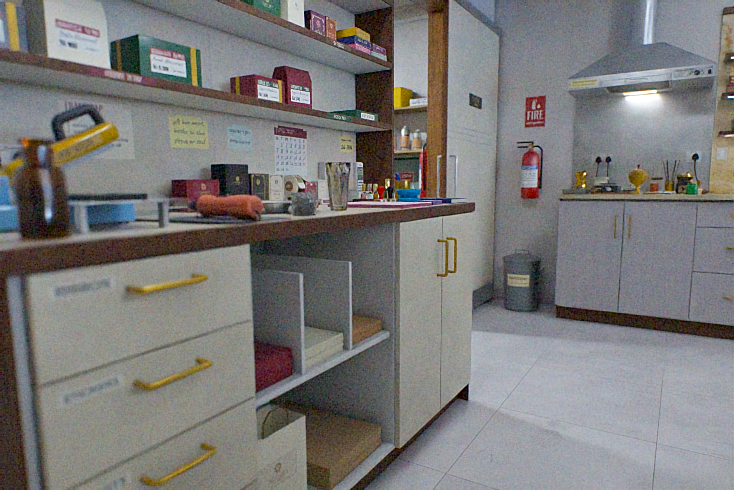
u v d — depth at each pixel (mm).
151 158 1498
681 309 3193
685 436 1944
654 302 3269
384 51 2251
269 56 1890
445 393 2008
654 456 1804
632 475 1688
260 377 1171
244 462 1061
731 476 1678
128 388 821
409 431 1745
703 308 3130
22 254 675
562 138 3894
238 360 1027
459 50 3341
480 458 1800
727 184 3367
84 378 758
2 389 699
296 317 1263
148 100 1466
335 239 1721
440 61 3309
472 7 3466
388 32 2266
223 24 1627
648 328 3367
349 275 1431
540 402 2256
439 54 3308
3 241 740
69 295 730
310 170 2143
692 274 3140
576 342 3099
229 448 1022
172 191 1501
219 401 990
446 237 1913
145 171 1484
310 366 1334
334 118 1917
